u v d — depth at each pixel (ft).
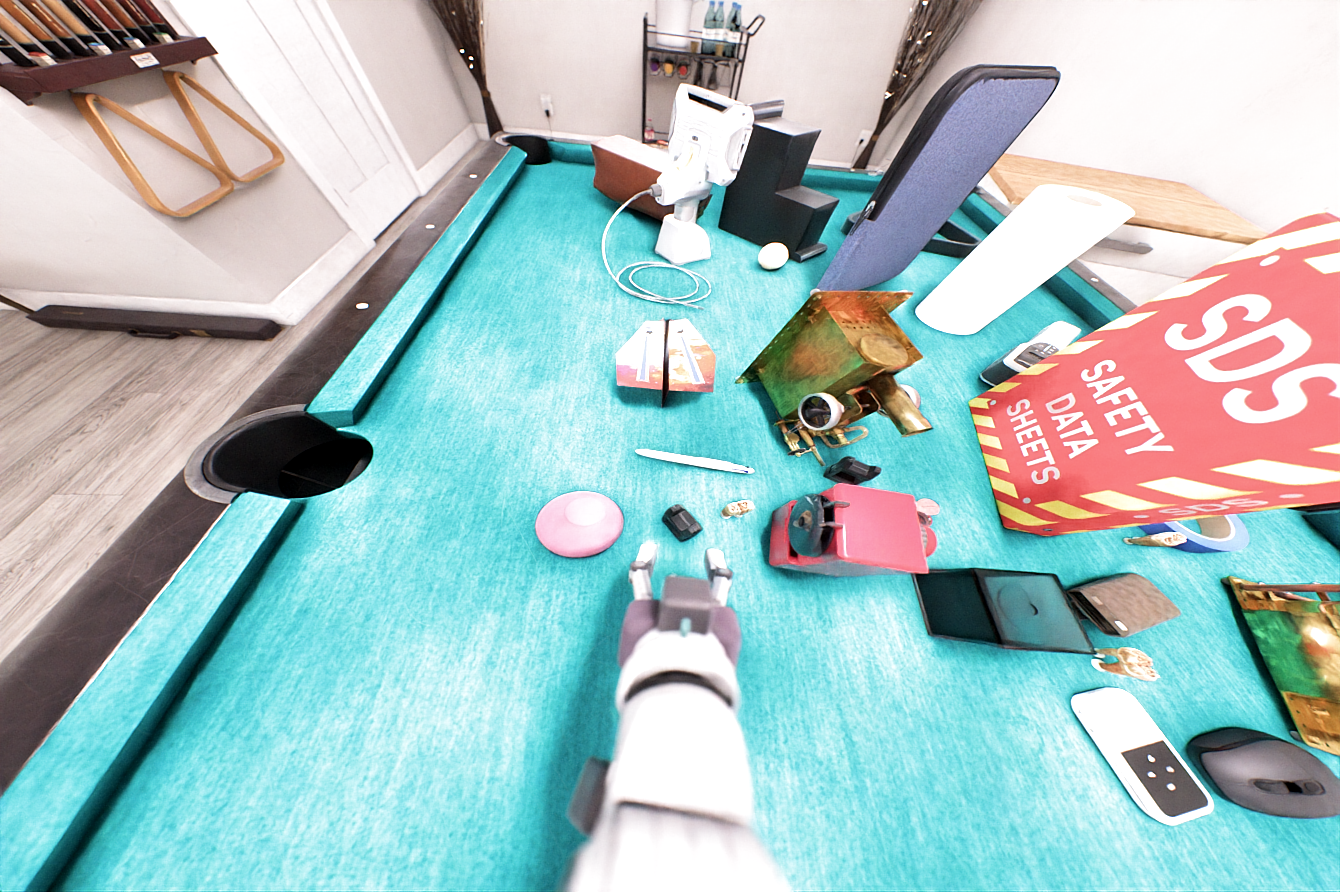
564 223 2.426
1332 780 0.882
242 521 0.988
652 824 0.259
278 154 4.390
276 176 4.508
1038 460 1.295
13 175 3.072
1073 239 1.508
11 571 2.881
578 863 0.245
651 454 1.351
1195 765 0.958
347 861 0.734
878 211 1.600
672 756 0.319
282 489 1.330
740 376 1.535
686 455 1.403
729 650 0.506
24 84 2.583
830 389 1.208
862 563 0.818
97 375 4.047
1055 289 2.463
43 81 2.595
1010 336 2.118
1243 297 0.914
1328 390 0.743
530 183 2.752
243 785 0.782
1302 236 0.850
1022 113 1.500
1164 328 1.057
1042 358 1.726
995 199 3.176
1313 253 0.825
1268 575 1.330
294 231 4.767
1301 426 0.760
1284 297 0.846
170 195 3.533
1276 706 1.069
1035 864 0.825
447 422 1.390
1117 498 1.030
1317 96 3.411
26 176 3.081
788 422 1.452
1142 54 4.670
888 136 9.498
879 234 1.764
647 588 0.663
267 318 4.678
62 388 3.907
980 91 1.262
